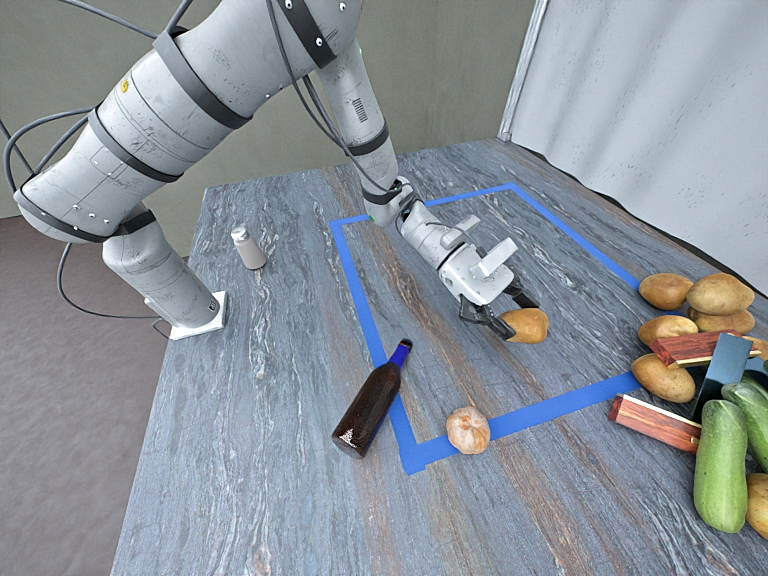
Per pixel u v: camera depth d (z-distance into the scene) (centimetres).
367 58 158.1
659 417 41.1
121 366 154.6
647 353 51.6
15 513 112.8
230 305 63.3
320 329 58.0
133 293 191.2
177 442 44.7
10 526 110.1
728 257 64.4
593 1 77.1
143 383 147.4
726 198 62.3
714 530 35.4
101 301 187.5
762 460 37.6
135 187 33.2
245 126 163.6
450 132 171.2
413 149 208.1
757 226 58.9
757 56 52.5
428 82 177.4
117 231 40.1
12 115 131.3
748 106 55.4
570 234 75.0
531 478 39.7
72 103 134.5
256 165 181.4
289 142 177.5
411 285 65.1
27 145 229.5
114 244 43.6
